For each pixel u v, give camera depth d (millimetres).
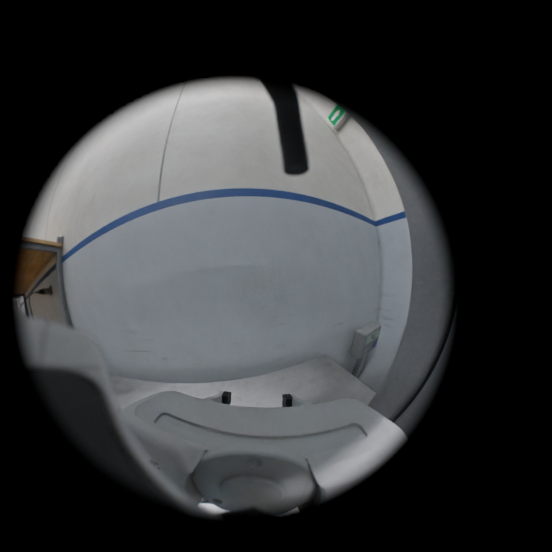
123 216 264
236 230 317
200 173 268
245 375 402
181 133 204
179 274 324
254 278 345
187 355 368
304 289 365
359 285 392
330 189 306
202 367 381
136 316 330
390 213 233
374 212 324
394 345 311
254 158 268
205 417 58
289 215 320
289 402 92
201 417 58
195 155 247
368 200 322
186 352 366
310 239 339
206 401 81
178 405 67
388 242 308
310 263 353
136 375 368
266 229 323
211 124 203
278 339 387
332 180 297
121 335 334
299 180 295
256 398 252
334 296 383
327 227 335
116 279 301
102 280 293
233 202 300
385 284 381
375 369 411
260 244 330
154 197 268
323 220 330
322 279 366
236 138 238
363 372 504
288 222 324
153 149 210
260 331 375
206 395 276
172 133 197
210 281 335
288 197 307
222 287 341
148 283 318
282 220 321
